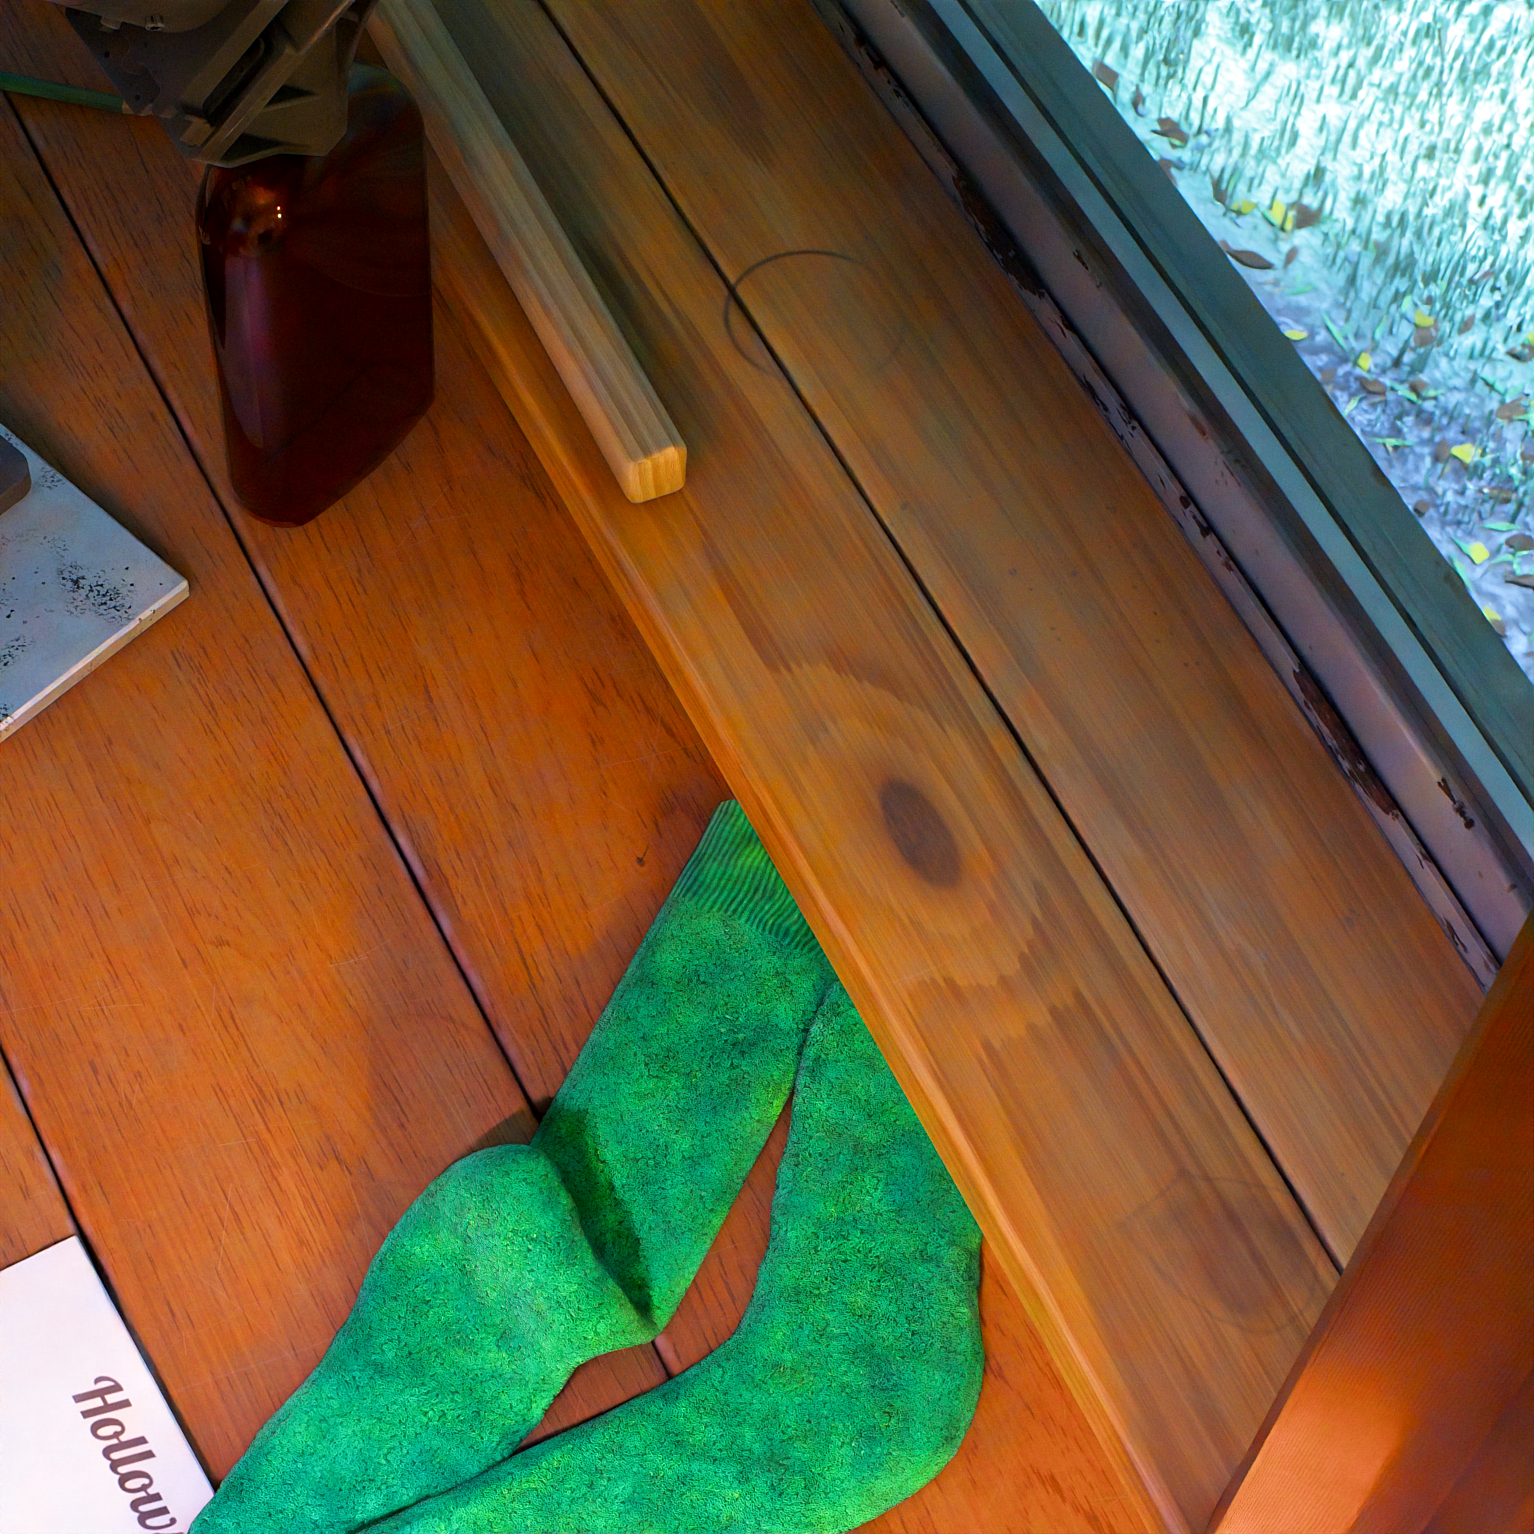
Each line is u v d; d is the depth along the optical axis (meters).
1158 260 1.080
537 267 1.105
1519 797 0.996
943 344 1.123
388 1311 1.062
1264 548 1.053
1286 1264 0.988
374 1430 1.046
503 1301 1.051
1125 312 1.079
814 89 1.170
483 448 1.204
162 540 1.188
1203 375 1.059
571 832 1.139
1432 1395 0.762
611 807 1.143
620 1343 1.041
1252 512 1.050
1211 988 1.024
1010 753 1.057
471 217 1.145
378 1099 1.100
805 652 1.072
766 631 1.075
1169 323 1.067
